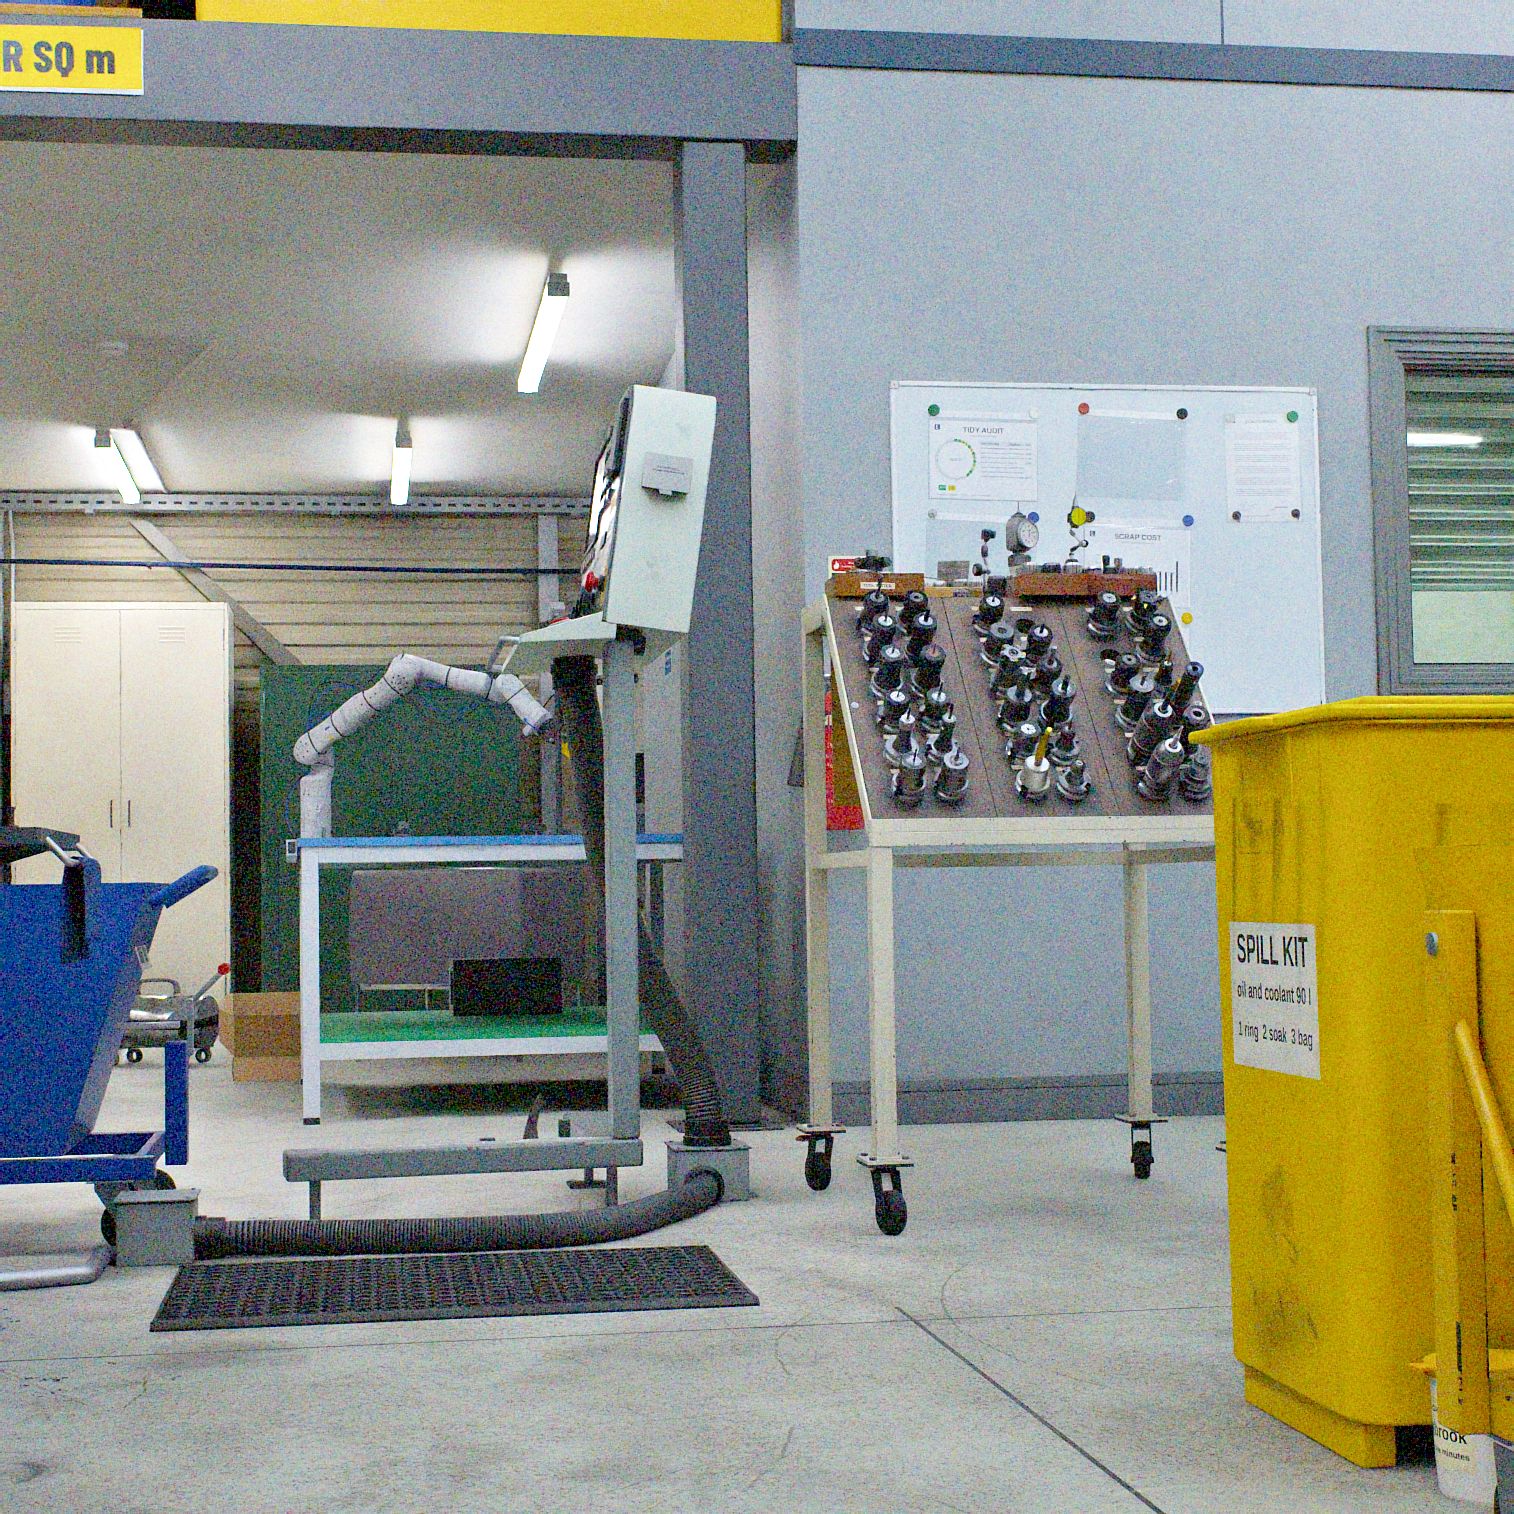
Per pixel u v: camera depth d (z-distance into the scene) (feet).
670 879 31.392
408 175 22.828
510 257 25.837
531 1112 15.788
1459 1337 7.286
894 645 15.464
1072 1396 9.980
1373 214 22.610
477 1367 10.798
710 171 21.657
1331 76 22.574
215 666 38.740
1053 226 22.124
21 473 38.411
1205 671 22.091
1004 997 21.683
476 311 28.210
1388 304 22.587
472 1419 9.733
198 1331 11.809
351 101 21.163
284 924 38.698
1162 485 22.119
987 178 22.051
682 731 21.896
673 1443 9.252
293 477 39.192
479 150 21.877
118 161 22.246
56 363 30.578
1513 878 7.162
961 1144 19.744
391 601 41.365
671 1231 14.994
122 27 20.871
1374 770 8.674
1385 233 22.618
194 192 23.263
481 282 26.874
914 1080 21.490
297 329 28.959
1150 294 22.233
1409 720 8.671
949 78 22.044
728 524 21.518
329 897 38.829
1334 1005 8.742
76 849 13.189
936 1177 17.541
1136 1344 11.079
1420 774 8.697
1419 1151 8.636
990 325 21.984
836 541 21.661
